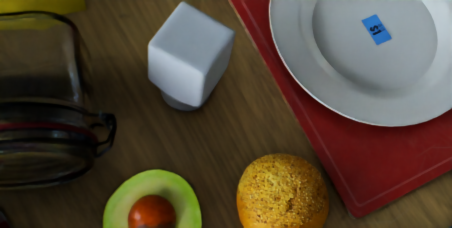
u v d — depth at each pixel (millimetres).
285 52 597
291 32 607
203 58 493
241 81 599
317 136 596
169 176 509
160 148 557
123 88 565
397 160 610
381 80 629
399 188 601
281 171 544
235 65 603
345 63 625
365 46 637
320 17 634
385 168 604
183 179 513
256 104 596
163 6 603
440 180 623
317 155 590
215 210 552
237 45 611
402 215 600
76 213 519
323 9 638
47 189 519
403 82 636
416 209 606
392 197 596
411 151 618
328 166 589
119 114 556
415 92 626
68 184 525
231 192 561
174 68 497
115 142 547
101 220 485
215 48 499
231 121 583
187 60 489
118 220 490
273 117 596
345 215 584
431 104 623
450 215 613
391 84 631
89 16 579
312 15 632
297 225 538
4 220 501
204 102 575
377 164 603
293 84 607
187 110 570
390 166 606
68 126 455
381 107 607
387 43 646
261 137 586
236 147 576
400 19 660
